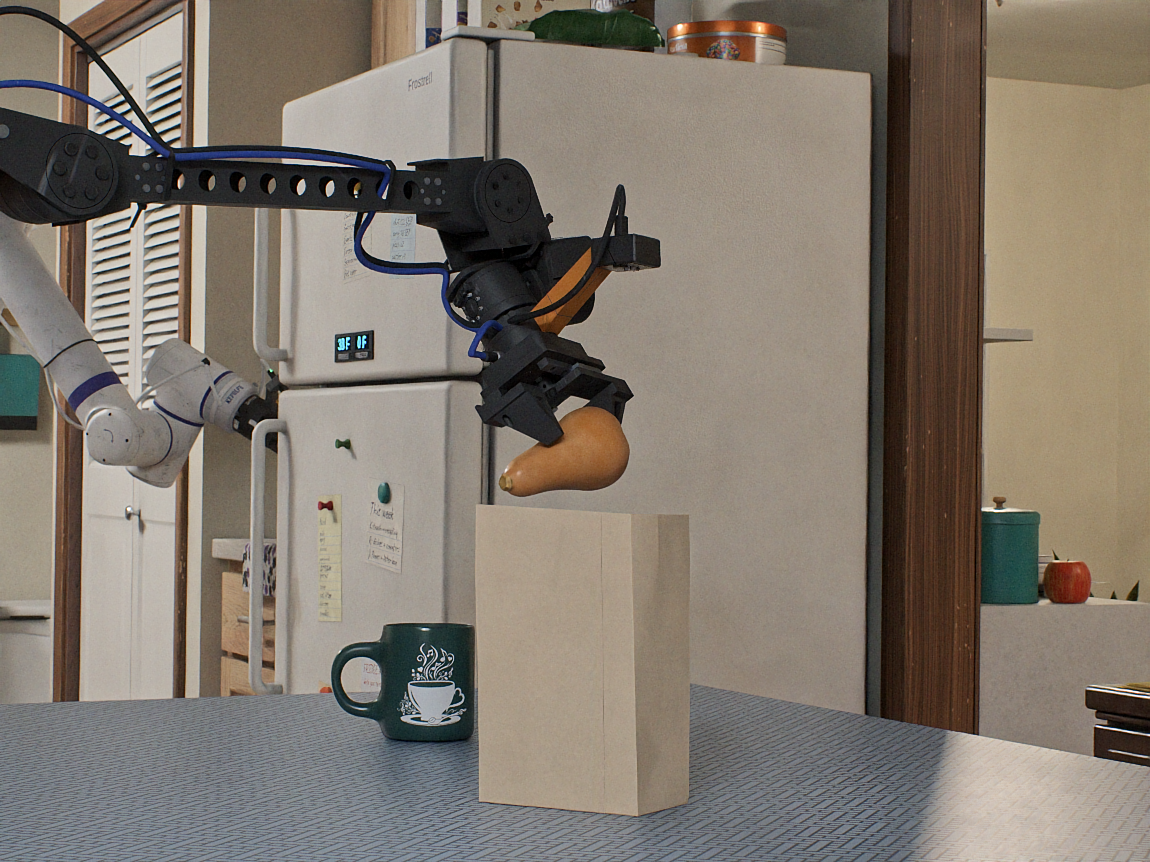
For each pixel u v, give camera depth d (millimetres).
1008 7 7235
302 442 3975
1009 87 8588
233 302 4819
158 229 5226
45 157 1709
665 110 3569
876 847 1607
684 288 3581
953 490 3719
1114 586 8775
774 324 3646
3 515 7062
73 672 5769
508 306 1988
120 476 5465
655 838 1633
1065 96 8692
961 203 3728
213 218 4802
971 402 3734
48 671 6786
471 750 2106
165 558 5133
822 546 3680
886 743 2198
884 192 3765
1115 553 8777
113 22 5459
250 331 4834
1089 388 8731
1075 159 8709
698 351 3590
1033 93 8632
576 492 3504
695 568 3586
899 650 3684
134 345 5375
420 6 4089
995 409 8556
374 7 4885
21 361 7002
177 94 5129
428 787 1869
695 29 3738
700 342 3592
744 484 3623
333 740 2166
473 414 3435
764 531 3637
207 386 4320
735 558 3615
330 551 3843
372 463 3681
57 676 5787
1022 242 8609
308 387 4885
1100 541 8749
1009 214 8585
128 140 5483
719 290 3606
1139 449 8668
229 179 1869
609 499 3526
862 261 3713
